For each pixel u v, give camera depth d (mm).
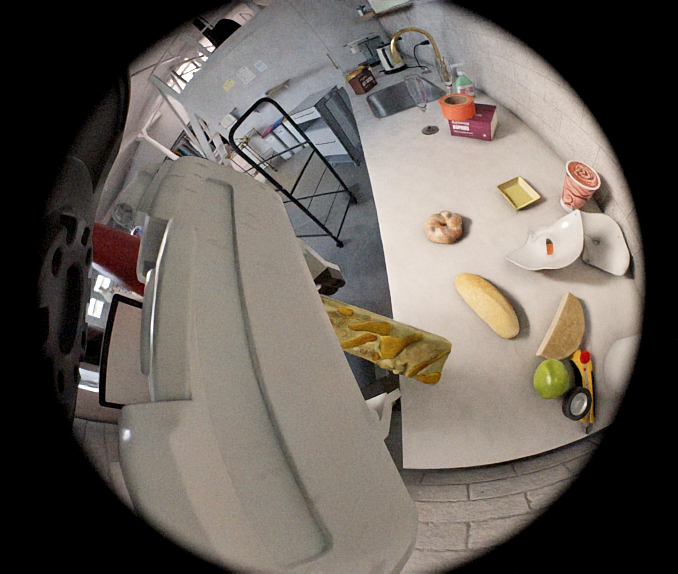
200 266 55
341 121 1577
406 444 331
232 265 65
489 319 314
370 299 1504
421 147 568
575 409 161
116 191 6499
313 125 1832
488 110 394
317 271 135
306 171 2654
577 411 156
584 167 189
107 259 202
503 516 117
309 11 751
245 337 53
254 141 3137
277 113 2686
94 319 7720
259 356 50
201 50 1306
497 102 455
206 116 2427
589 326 207
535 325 281
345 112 1539
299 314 72
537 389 219
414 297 436
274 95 2367
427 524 165
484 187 418
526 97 292
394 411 1128
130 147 4810
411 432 337
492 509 145
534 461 214
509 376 281
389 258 500
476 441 266
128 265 233
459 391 323
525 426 226
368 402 97
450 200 460
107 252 199
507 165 393
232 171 99
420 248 465
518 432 229
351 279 1649
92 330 215
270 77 2059
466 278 357
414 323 417
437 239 433
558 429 182
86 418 222
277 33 1391
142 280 61
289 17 1174
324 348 70
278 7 986
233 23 1487
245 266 66
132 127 3673
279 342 58
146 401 293
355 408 61
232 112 2499
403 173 569
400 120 675
